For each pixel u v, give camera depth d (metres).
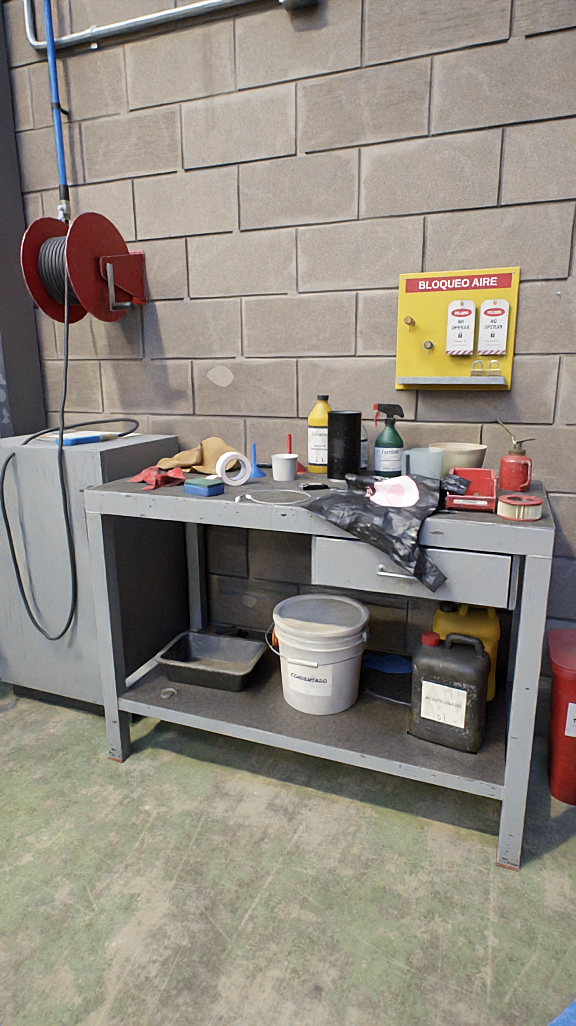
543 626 1.219
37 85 1.980
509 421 1.692
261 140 1.759
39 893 1.313
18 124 2.040
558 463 1.672
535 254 1.573
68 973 1.138
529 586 1.210
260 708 1.646
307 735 1.523
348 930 1.223
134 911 1.268
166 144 1.868
